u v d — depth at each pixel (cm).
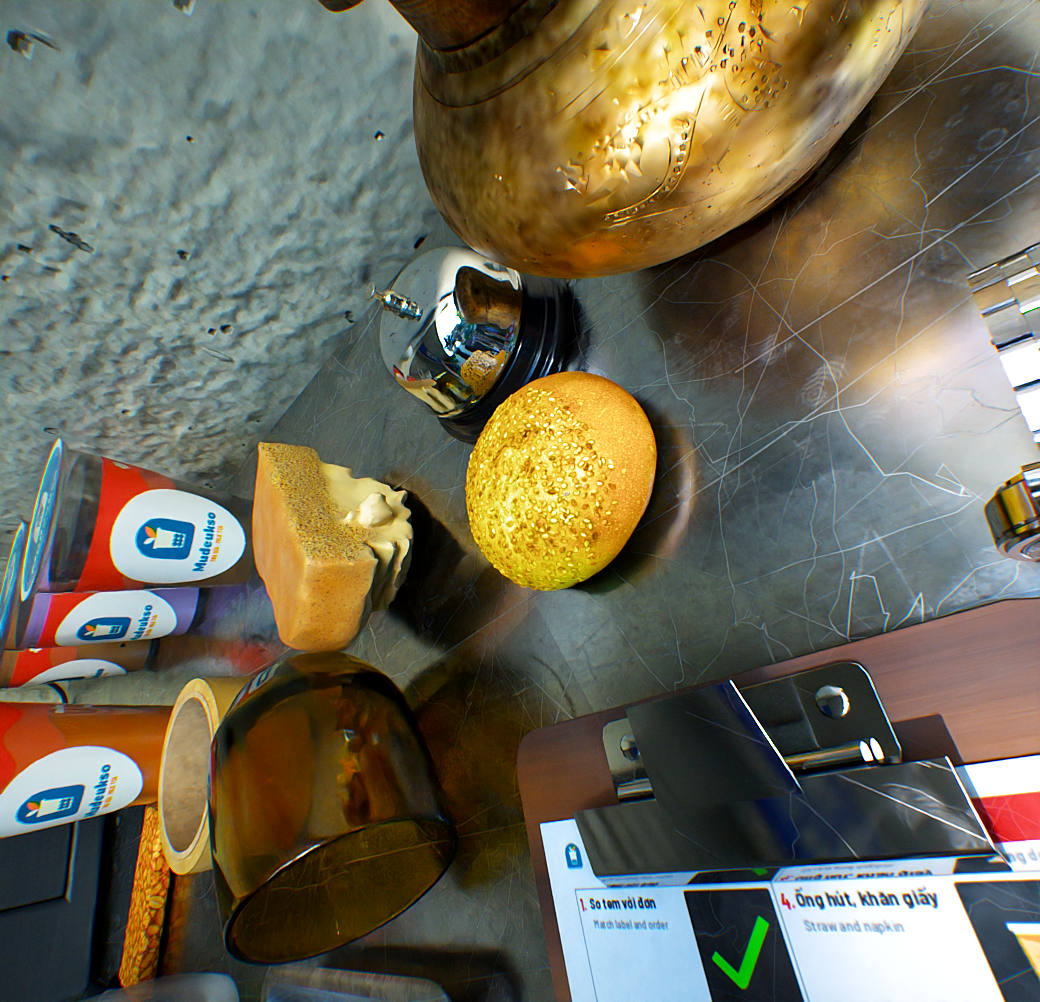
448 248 22.3
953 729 12.3
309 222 32.1
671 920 15.7
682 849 15.1
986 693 12.0
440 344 21.3
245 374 41.1
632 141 11.3
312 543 22.9
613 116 11.3
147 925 41.0
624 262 14.2
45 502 35.1
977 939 11.4
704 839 14.7
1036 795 11.2
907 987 12.0
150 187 28.7
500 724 21.9
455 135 14.3
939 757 11.5
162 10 23.0
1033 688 11.5
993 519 9.5
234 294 35.2
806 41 10.0
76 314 34.1
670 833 15.3
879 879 12.6
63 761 36.2
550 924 18.5
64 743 36.6
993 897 11.3
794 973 13.5
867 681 13.4
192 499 37.7
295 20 24.2
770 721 14.8
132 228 30.3
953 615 12.6
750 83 10.3
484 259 22.1
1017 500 8.9
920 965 11.9
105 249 31.0
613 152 11.6
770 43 10.0
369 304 38.0
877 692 13.3
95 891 53.2
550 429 18.0
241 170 29.0
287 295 36.0
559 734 19.5
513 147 12.9
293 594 23.2
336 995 24.2
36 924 49.8
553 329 22.6
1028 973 10.8
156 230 30.7
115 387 39.6
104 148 26.8
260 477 29.3
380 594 26.0
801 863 13.2
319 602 22.6
